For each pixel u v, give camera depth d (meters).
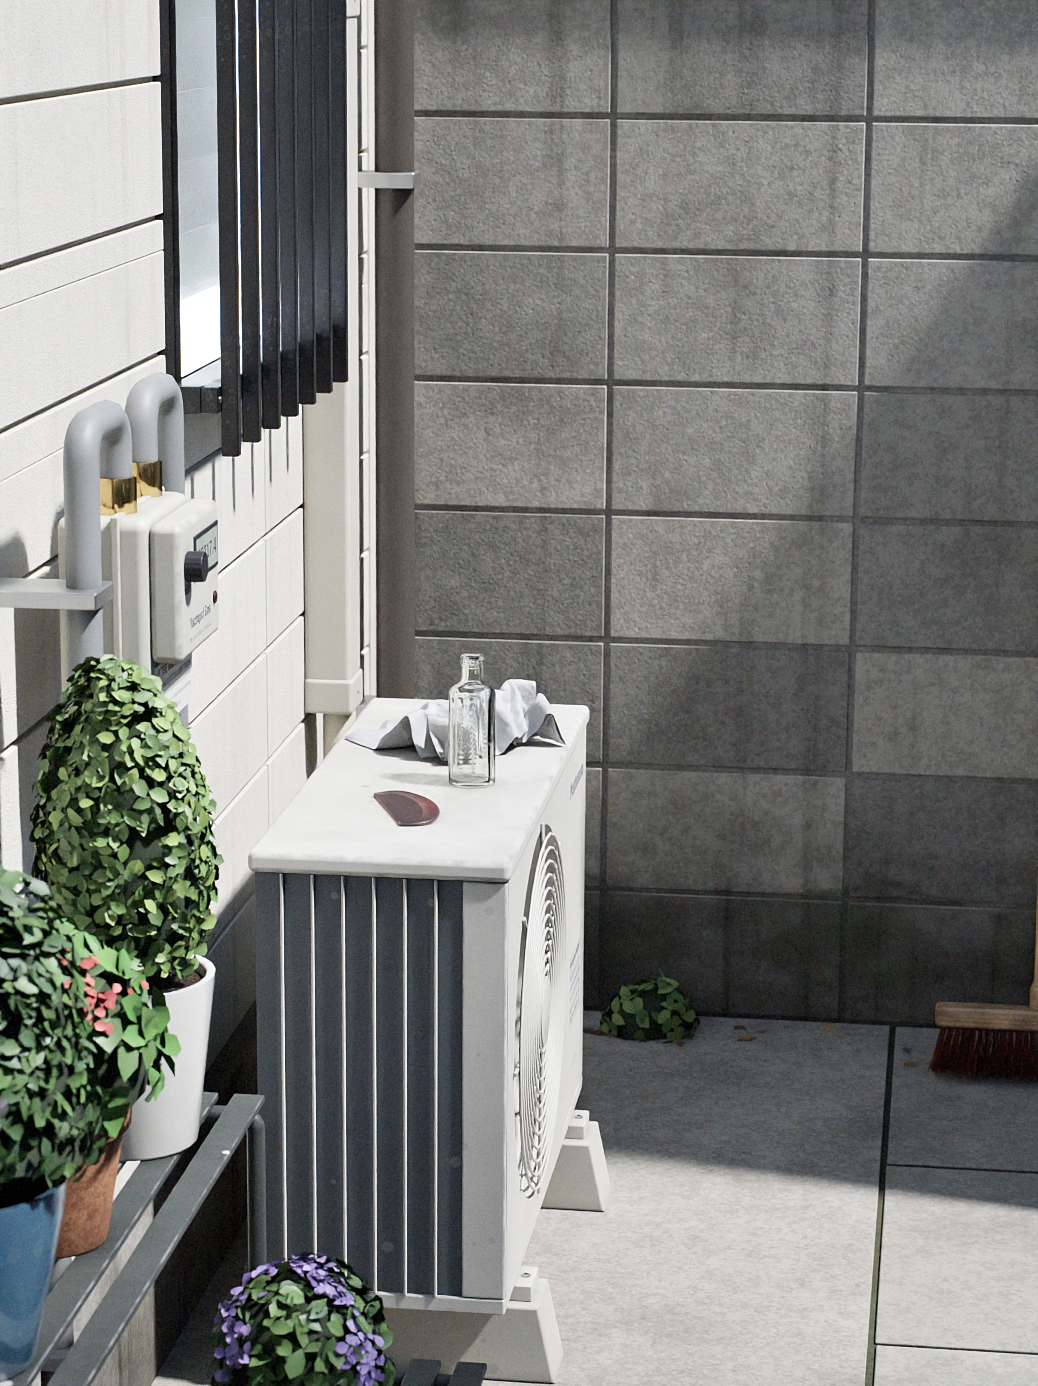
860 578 4.945
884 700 4.982
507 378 4.954
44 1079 2.410
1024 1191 4.410
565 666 5.038
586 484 4.970
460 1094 3.661
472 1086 3.654
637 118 4.842
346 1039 3.665
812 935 5.080
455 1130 3.672
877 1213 4.342
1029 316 4.824
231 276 3.612
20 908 2.407
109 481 3.060
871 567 4.939
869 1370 3.859
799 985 5.101
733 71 4.804
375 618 5.046
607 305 4.907
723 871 5.076
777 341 4.883
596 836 5.091
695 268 4.876
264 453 4.209
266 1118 3.701
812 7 4.768
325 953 3.646
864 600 4.952
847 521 4.932
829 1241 4.232
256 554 4.175
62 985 2.454
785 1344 3.917
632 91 4.830
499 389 4.956
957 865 5.023
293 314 3.948
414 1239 3.708
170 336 3.646
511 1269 3.759
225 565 3.997
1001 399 4.857
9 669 3.085
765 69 4.797
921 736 4.986
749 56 4.796
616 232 4.880
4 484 3.046
